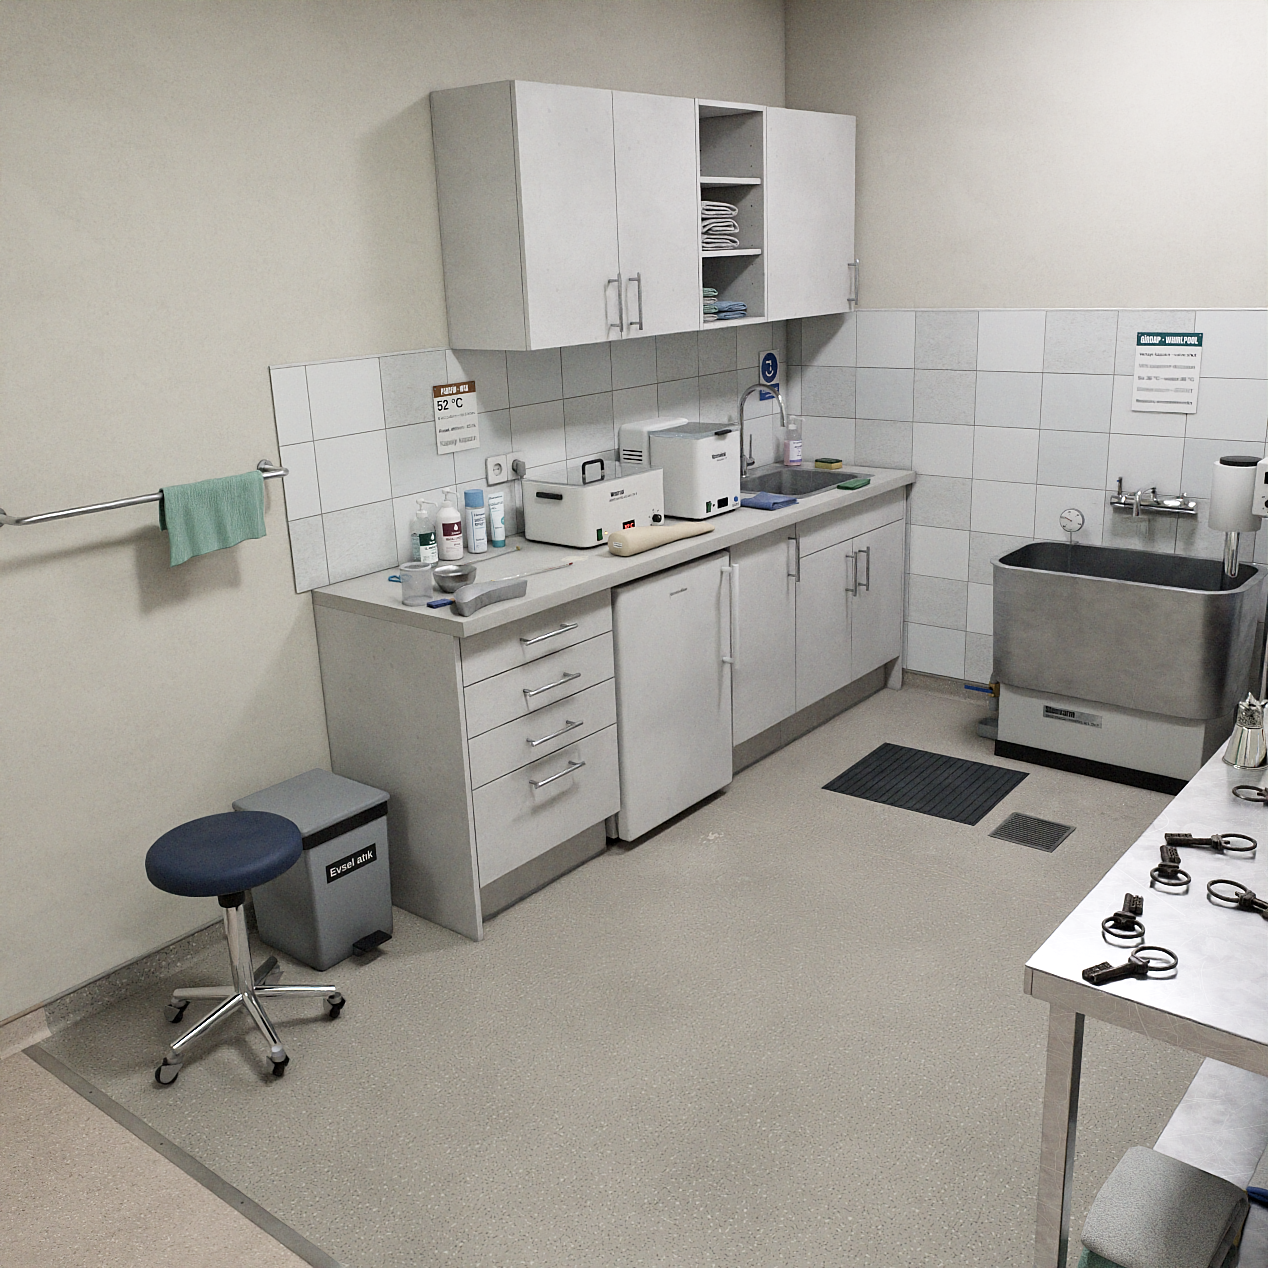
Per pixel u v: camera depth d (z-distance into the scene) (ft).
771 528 13.539
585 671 11.673
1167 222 13.484
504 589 10.715
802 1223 7.775
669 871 12.221
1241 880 6.024
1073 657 13.625
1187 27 12.911
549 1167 8.334
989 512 15.550
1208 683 12.857
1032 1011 9.802
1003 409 15.112
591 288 12.048
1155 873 6.120
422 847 11.272
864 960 10.584
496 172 11.269
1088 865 12.024
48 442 9.317
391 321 11.612
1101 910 5.806
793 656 14.572
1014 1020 9.699
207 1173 8.392
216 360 10.284
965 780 13.990
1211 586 13.847
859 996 10.083
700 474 13.371
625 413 14.391
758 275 14.305
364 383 11.457
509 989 10.366
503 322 11.668
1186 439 13.890
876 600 15.962
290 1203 8.106
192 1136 8.766
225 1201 8.141
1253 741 7.211
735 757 14.330
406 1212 7.991
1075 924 5.697
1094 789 13.654
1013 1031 9.566
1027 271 14.545
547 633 11.180
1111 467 14.479
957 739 15.154
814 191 14.787
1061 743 14.110
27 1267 7.673
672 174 12.725
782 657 14.383
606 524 12.567
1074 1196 7.909
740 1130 8.611
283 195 10.532
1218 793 6.956
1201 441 13.797
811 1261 7.483
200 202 9.963
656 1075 9.217
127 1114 9.008
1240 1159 7.242
